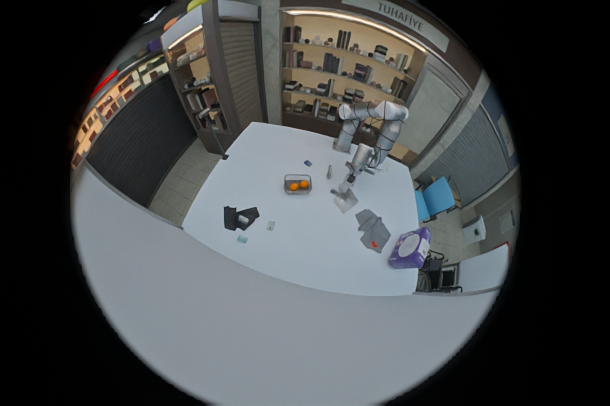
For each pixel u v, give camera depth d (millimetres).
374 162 763
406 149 2202
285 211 837
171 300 92
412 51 612
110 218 92
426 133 1352
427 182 2091
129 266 70
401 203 903
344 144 1064
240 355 64
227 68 903
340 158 1086
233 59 890
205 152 2277
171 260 214
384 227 801
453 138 997
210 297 173
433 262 966
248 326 135
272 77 1507
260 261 682
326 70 1450
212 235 728
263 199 870
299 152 1091
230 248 702
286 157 1056
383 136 606
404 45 607
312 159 1059
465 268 511
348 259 704
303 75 1756
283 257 702
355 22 613
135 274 71
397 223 818
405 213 860
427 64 508
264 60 1260
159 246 230
